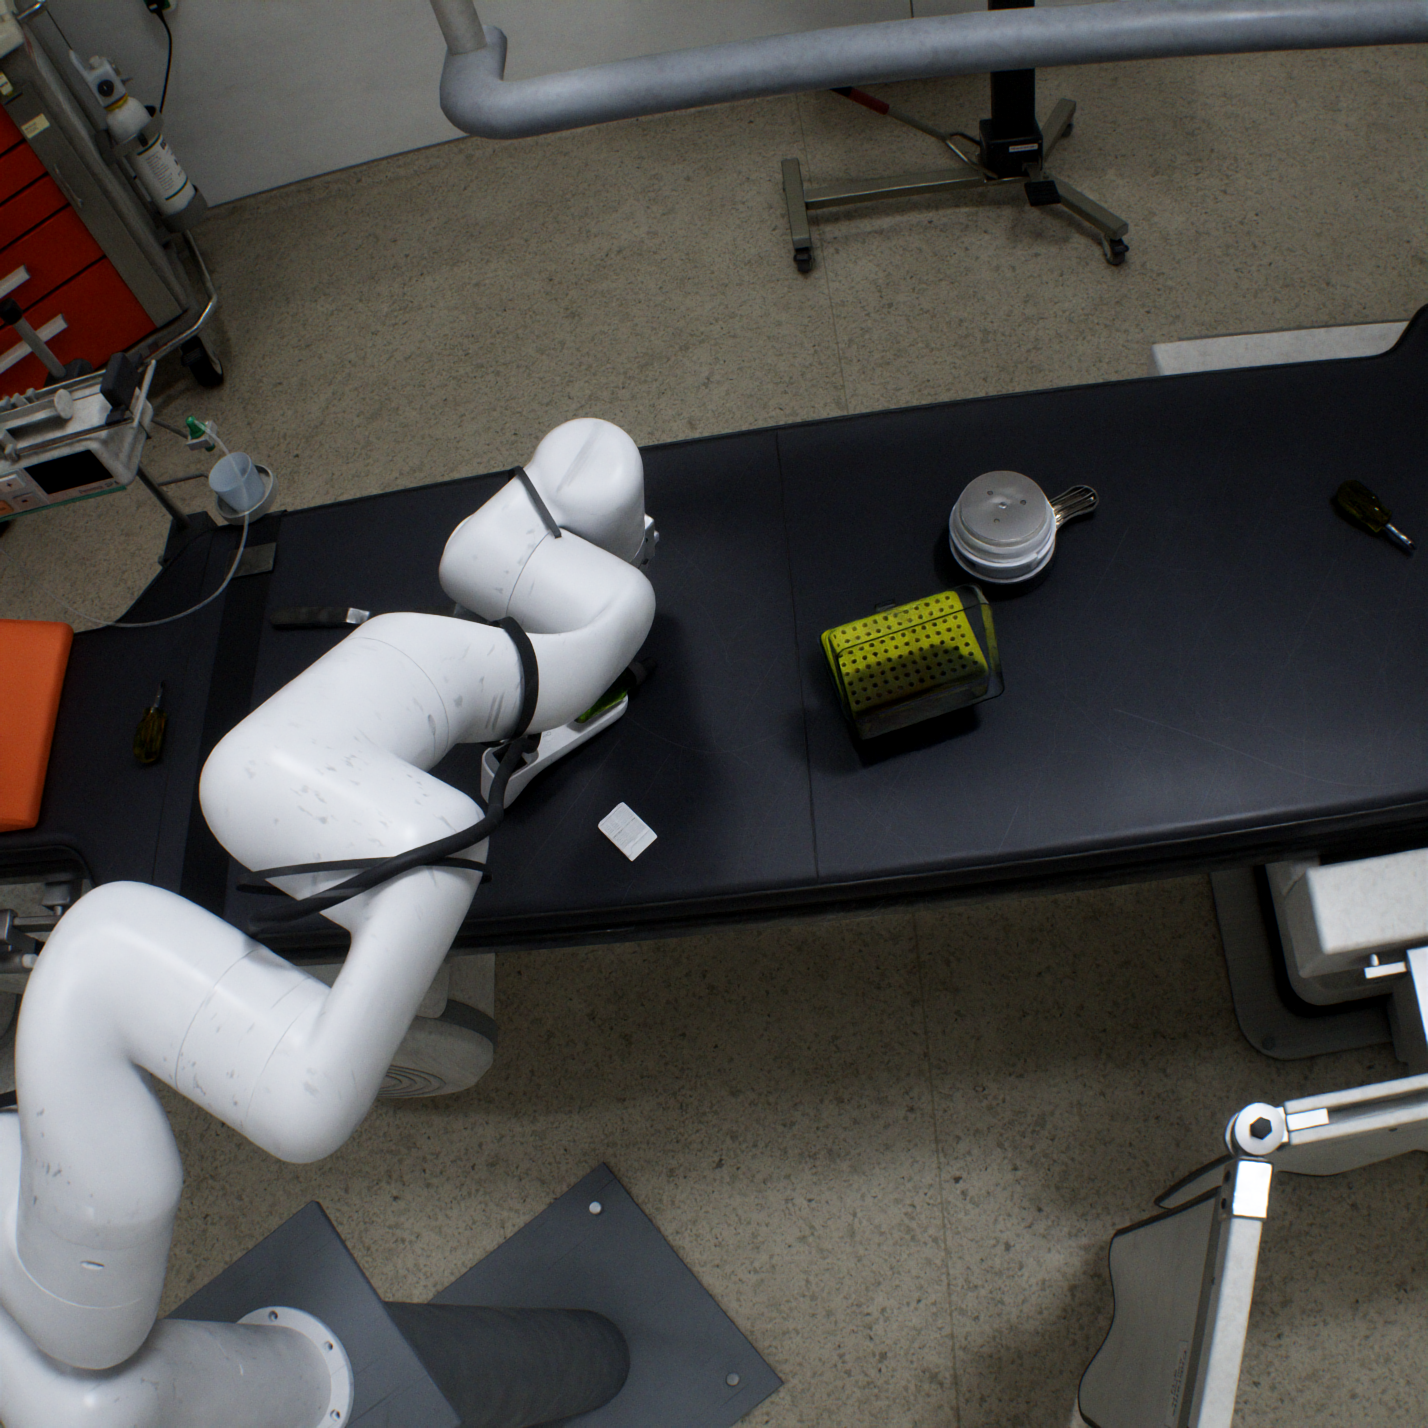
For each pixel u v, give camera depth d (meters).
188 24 2.484
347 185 2.959
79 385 1.060
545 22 2.589
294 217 2.952
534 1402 1.184
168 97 2.657
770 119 2.745
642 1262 1.618
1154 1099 1.593
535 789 1.011
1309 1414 1.339
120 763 1.114
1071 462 1.059
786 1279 1.581
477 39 0.868
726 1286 1.592
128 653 1.178
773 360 2.364
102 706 1.153
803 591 1.050
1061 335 2.258
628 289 2.544
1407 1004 0.866
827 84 0.805
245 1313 0.863
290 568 1.183
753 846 0.951
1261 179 2.372
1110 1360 1.294
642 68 0.812
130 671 1.166
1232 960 1.649
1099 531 1.021
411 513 1.184
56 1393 0.557
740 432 1.154
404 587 1.141
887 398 2.263
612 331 2.491
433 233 2.783
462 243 2.739
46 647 1.172
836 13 2.594
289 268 2.845
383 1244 1.705
